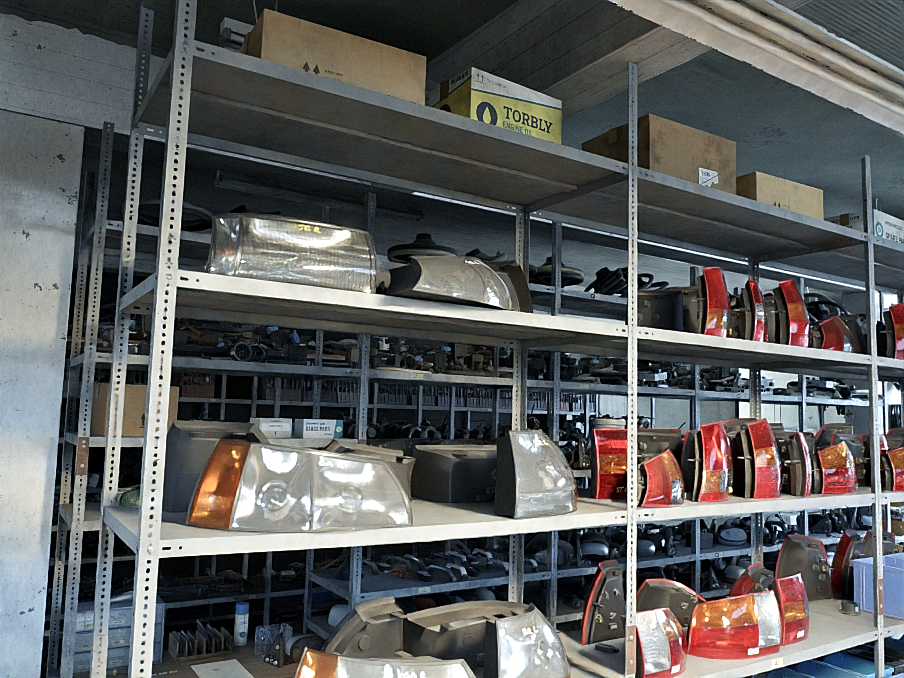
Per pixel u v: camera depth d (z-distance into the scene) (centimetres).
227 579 582.6
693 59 338.6
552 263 435.1
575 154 236.4
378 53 215.5
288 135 231.8
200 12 316.1
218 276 172.2
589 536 482.5
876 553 318.2
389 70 216.8
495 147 237.3
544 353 484.4
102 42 331.0
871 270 330.0
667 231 336.4
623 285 466.3
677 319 314.3
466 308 209.3
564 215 314.0
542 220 463.3
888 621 325.6
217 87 198.3
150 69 341.5
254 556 779.1
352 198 526.2
